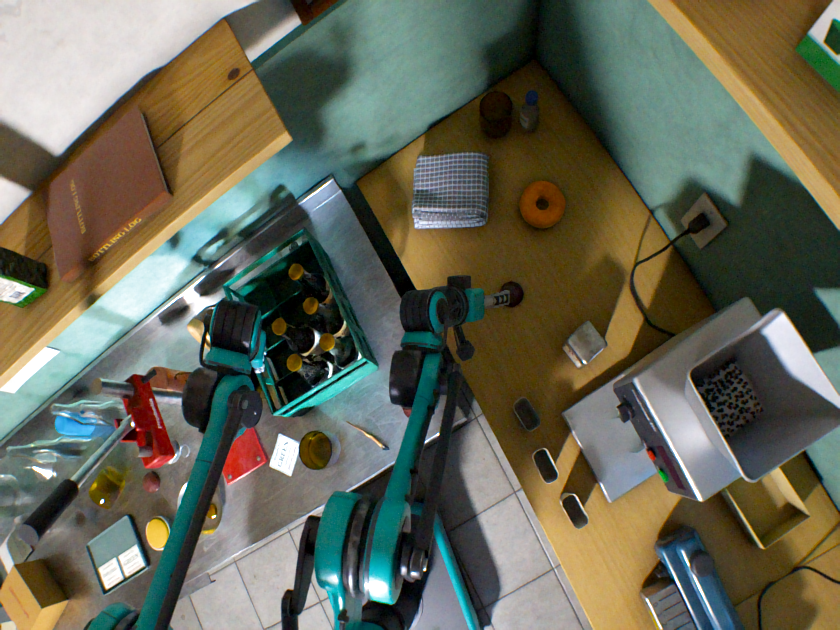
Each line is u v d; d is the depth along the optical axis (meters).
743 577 0.846
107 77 0.663
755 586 0.837
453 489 1.858
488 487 1.820
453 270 1.118
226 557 1.157
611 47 0.825
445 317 0.764
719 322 0.646
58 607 1.257
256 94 0.634
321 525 0.481
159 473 1.246
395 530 0.463
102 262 0.676
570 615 1.661
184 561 0.529
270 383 1.076
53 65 0.603
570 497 0.972
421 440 0.627
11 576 1.240
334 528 0.477
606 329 0.998
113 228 0.652
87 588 1.272
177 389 1.187
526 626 1.702
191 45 0.687
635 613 0.900
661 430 0.657
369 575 0.458
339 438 1.114
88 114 0.696
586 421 0.967
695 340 0.654
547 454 0.957
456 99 1.133
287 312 1.185
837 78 0.350
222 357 0.672
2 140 0.649
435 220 1.108
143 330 1.272
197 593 2.121
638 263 0.930
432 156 1.106
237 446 1.172
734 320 0.640
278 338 1.188
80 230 0.673
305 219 1.217
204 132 0.652
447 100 1.121
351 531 0.469
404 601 1.476
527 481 1.007
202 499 0.557
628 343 0.980
